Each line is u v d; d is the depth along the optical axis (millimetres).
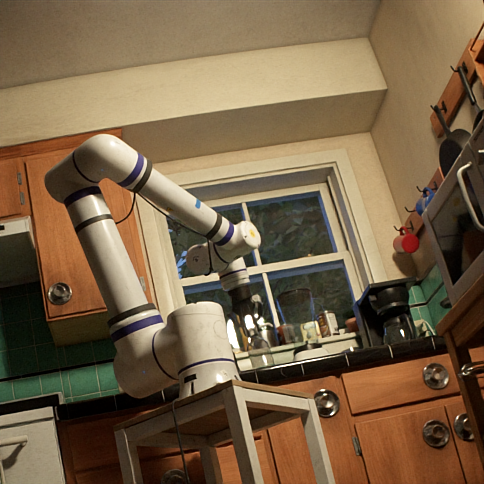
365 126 3488
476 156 1743
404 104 3106
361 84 3234
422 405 2521
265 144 3487
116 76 3225
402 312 2986
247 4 3001
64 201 2370
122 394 2490
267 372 2517
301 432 2477
